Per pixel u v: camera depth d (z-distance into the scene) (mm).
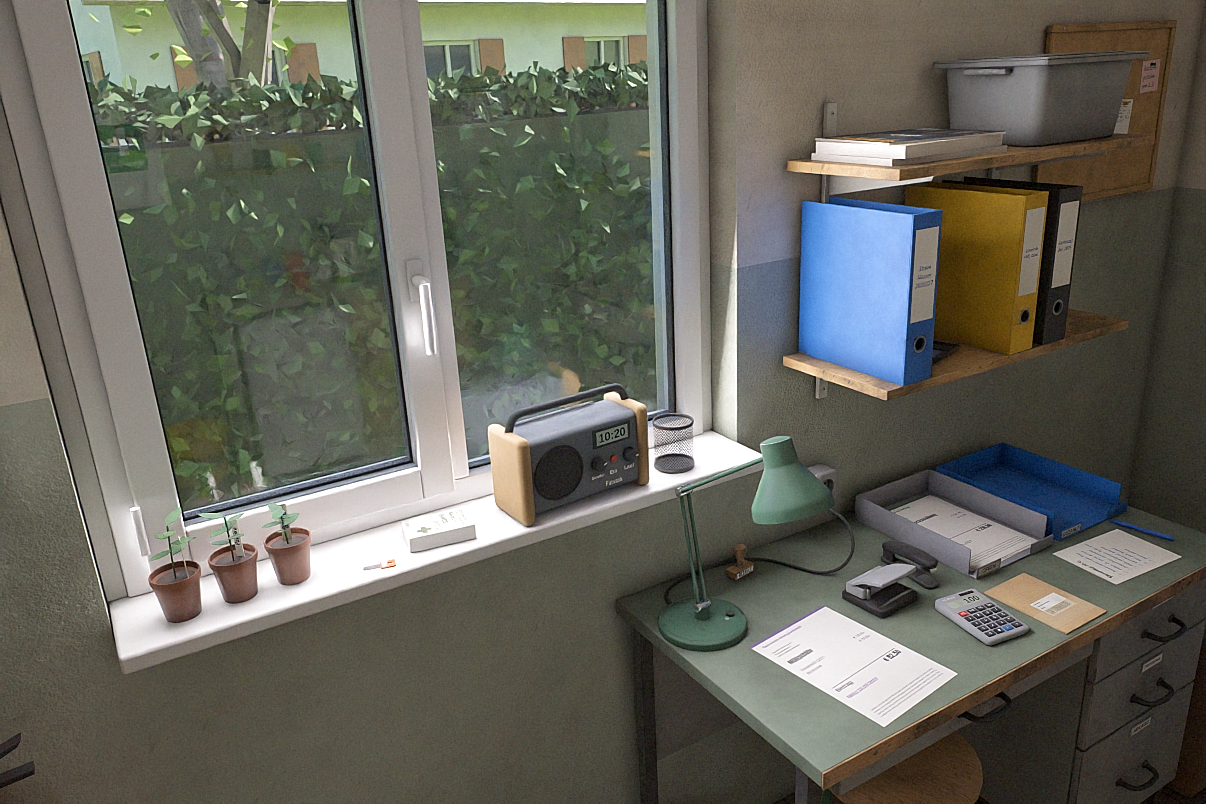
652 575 1948
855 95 1888
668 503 1918
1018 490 2279
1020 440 2515
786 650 1715
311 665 1595
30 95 1238
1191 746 2357
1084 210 2393
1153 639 1910
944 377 1794
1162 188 2550
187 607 1401
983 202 1854
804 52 1792
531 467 1619
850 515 2207
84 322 1342
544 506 1657
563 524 1666
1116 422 2748
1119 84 1880
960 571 1943
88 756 1439
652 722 1974
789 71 1785
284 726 1600
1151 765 2126
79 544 1351
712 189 1858
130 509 1421
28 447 1284
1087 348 2563
